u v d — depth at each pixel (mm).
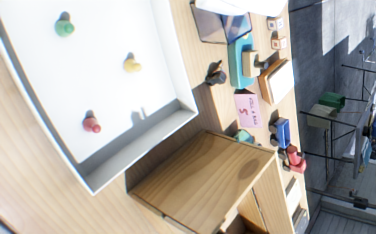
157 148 362
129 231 309
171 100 377
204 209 306
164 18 305
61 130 204
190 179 349
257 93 645
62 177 207
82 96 227
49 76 183
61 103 201
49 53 179
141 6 286
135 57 296
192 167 372
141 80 313
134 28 284
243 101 558
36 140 175
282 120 747
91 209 246
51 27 176
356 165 2599
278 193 487
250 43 533
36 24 159
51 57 182
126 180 305
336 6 3125
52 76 187
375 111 3265
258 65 516
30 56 159
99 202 259
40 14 161
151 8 303
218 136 450
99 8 227
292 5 2056
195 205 309
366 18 4955
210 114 484
